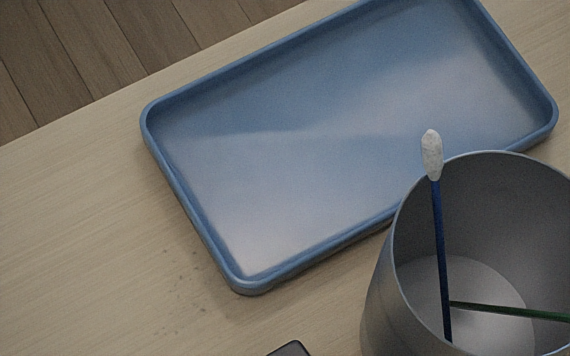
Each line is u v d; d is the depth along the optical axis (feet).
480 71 1.656
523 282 1.474
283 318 1.500
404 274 1.515
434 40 1.674
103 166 1.580
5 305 1.492
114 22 5.014
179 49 4.971
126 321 1.490
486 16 1.646
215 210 1.549
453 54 1.666
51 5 5.037
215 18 5.044
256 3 5.085
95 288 1.507
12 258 1.519
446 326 1.382
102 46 4.962
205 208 1.550
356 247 1.545
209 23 5.032
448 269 1.520
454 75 1.651
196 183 1.564
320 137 1.601
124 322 1.489
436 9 1.697
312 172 1.578
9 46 4.943
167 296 1.506
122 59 4.939
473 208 1.367
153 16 5.035
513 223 1.371
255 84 1.632
